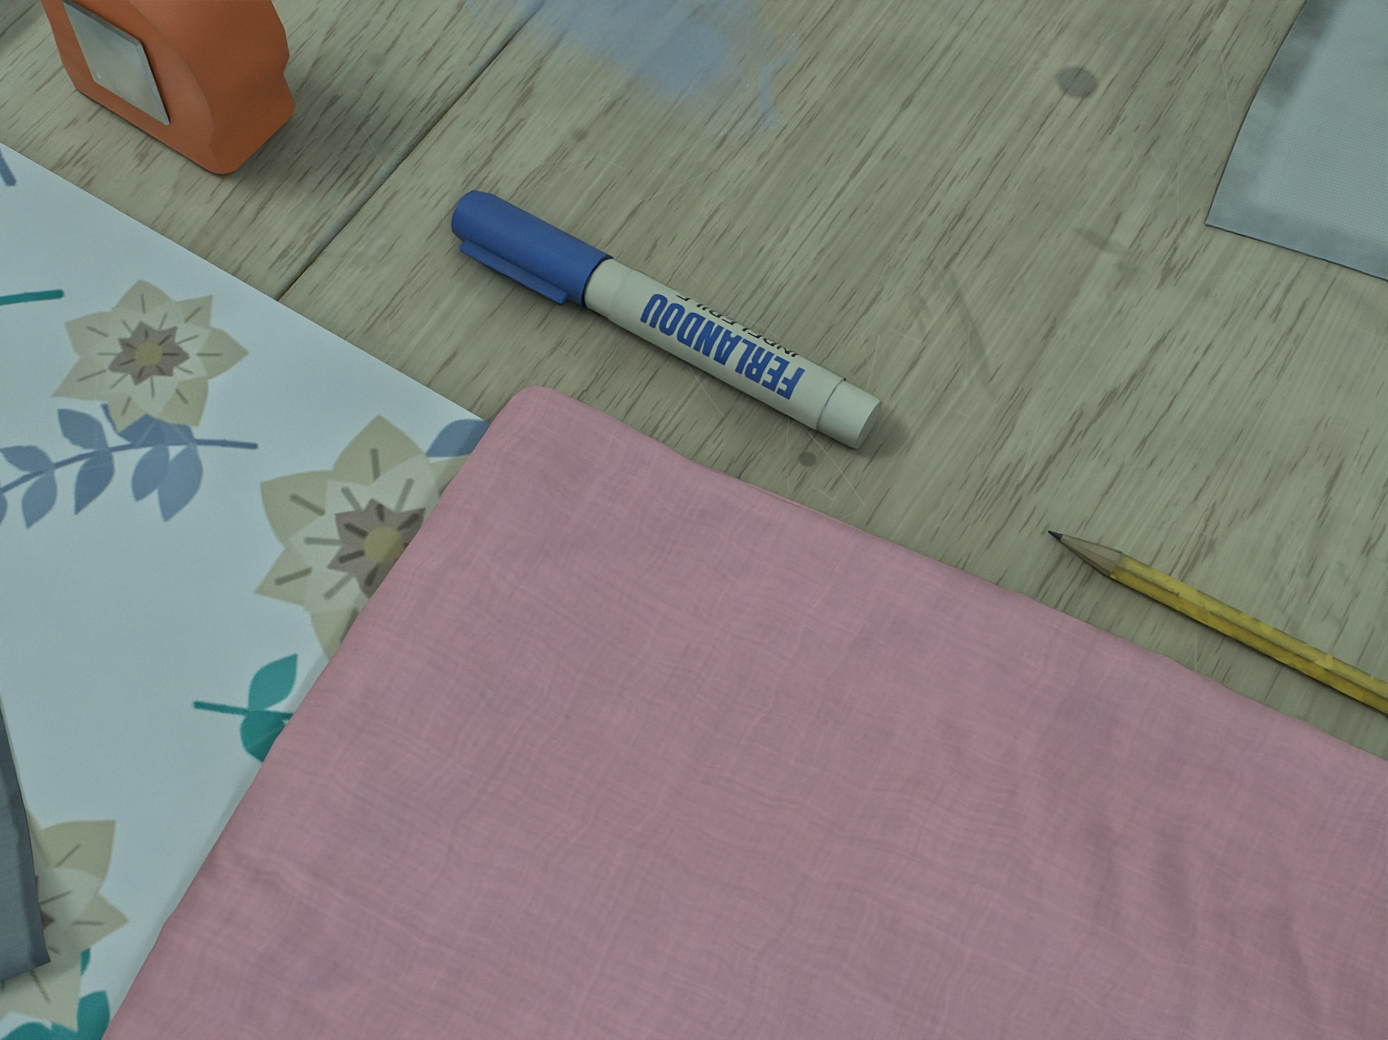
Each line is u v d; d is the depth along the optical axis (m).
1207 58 0.575
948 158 0.554
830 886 0.426
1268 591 0.489
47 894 0.441
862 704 0.458
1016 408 0.514
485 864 0.430
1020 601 0.462
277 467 0.496
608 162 0.551
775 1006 0.415
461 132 0.555
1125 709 0.451
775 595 0.470
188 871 0.444
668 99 0.563
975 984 0.414
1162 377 0.519
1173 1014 0.408
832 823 0.438
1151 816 0.445
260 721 0.462
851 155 0.554
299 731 0.443
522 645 0.455
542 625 0.459
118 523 0.488
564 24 0.576
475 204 0.523
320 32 0.572
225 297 0.522
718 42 0.574
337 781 0.432
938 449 0.507
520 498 0.467
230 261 0.531
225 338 0.515
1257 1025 0.407
